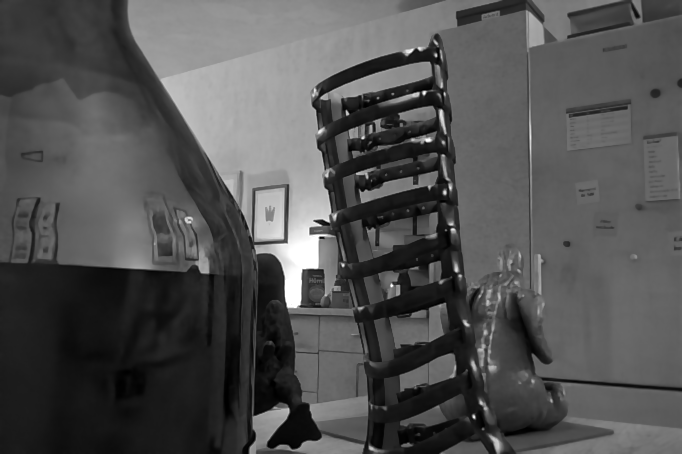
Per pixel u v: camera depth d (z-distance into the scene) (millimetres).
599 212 2219
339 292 2988
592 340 2187
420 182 3384
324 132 557
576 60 2320
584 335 2204
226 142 4238
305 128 3868
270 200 3942
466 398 464
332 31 3828
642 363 2092
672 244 2078
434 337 2554
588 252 2225
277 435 765
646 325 2097
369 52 3659
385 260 502
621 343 2134
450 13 3389
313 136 3826
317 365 2886
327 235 3409
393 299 495
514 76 2480
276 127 4001
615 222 2185
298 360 2949
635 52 2207
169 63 4391
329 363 2850
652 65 2171
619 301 2152
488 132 2517
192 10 3589
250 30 3837
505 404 870
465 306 490
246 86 4188
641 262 2126
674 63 2133
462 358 474
